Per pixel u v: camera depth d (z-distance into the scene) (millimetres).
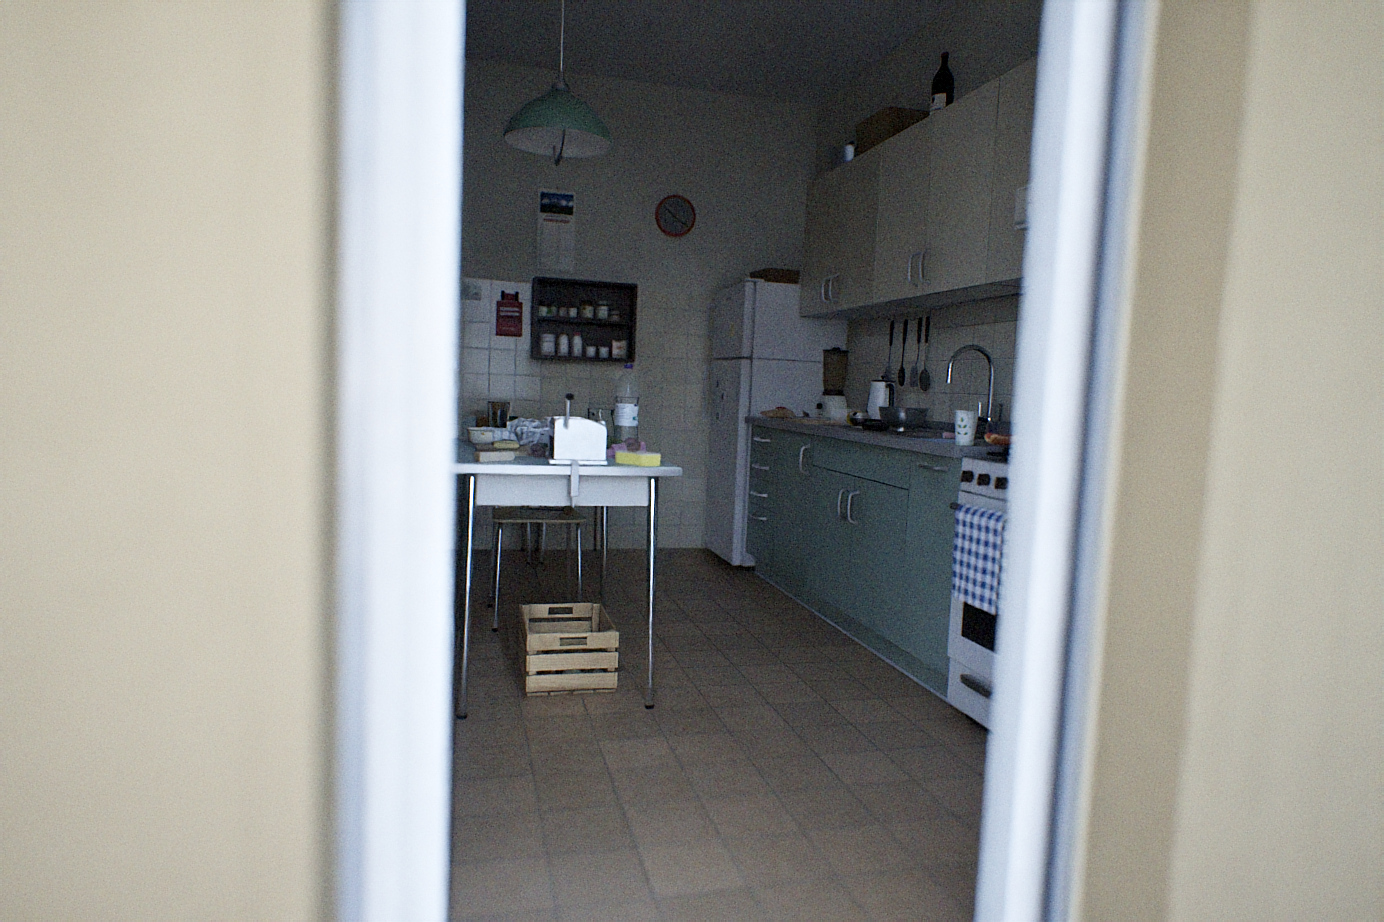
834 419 4332
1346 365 988
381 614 948
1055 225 1131
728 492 5016
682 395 5507
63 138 652
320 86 703
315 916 759
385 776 968
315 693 738
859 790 2293
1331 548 1009
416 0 984
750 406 4867
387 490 938
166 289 679
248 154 685
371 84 848
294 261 700
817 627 3862
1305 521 995
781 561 4368
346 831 910
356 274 861
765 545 4601
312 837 747
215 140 678
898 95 4532
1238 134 929
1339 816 1053
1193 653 974
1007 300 3581
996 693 1326
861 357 4885
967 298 3670
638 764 2392
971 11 3887
